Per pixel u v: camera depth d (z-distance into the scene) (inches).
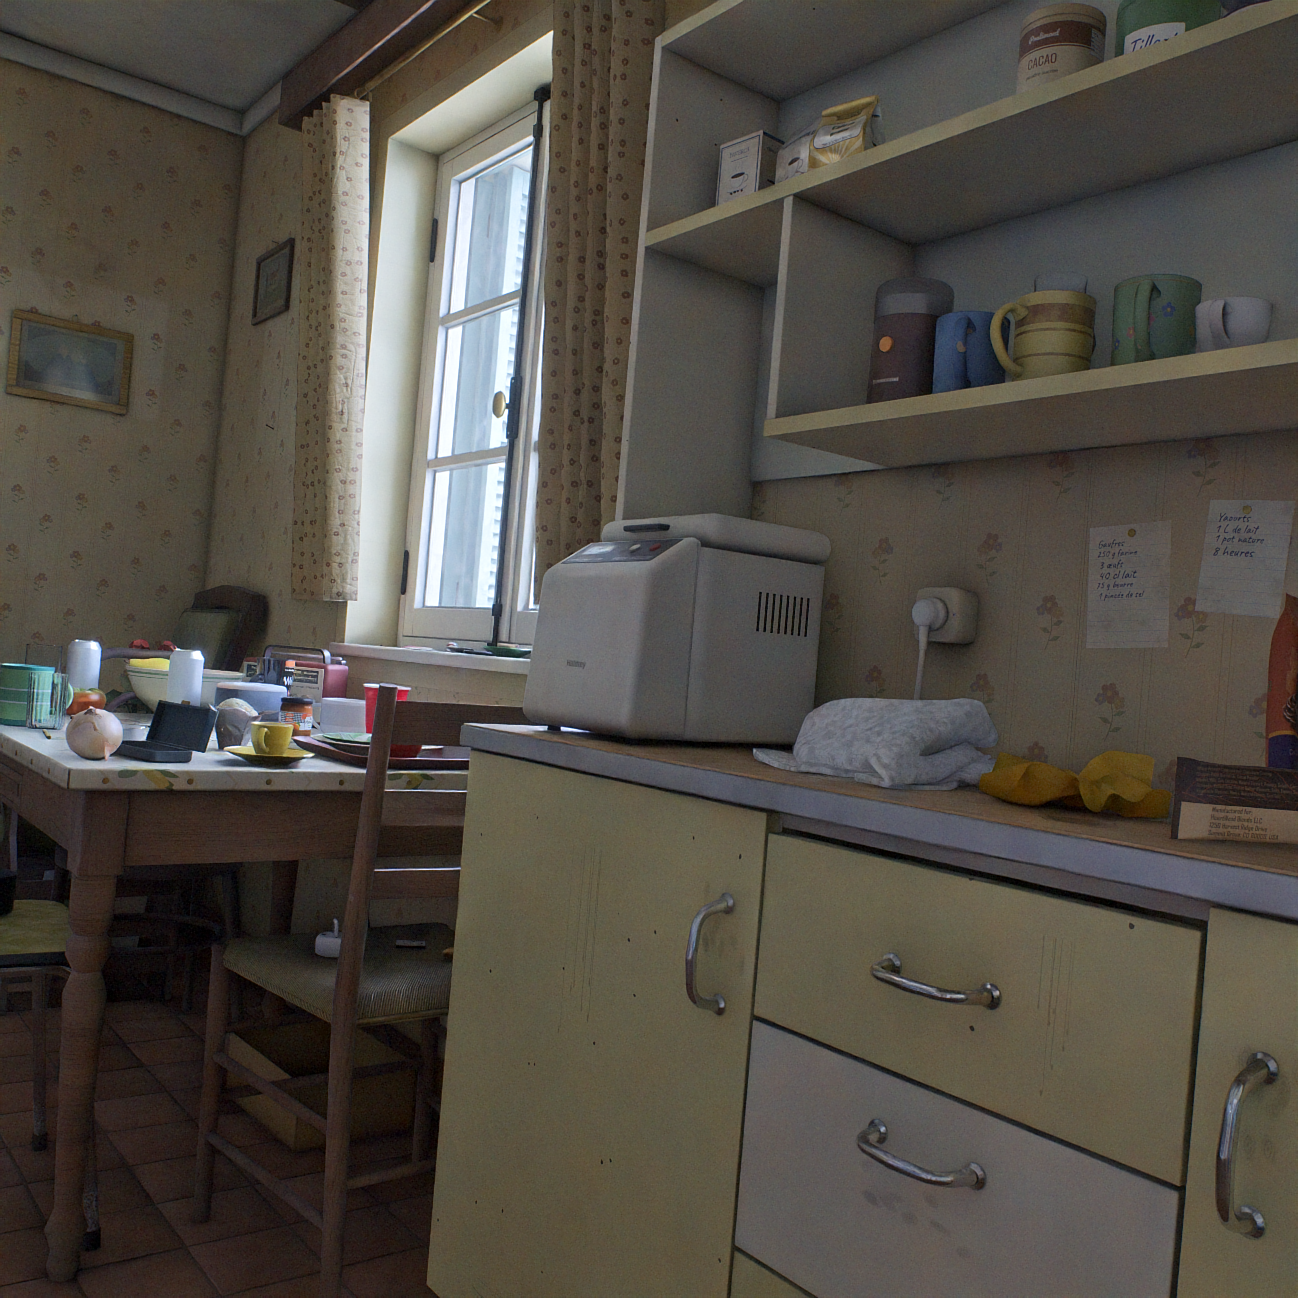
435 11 110.36
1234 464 50.63
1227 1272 31.05
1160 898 34.08
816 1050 42.83
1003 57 60.95
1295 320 48.57
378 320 120.52
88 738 69.69
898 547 64.75
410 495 123.01
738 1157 45.57
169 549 151.90
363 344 116.25
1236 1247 30.92
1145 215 54.14
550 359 85.71
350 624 120.06
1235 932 31.57
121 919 114.01
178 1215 77.50
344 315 115.76
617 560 59.76
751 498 73.94
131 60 142.24
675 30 67.40
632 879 51.83
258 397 144.28
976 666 60.24
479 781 62.45
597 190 81.71
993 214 59.39
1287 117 47.10
